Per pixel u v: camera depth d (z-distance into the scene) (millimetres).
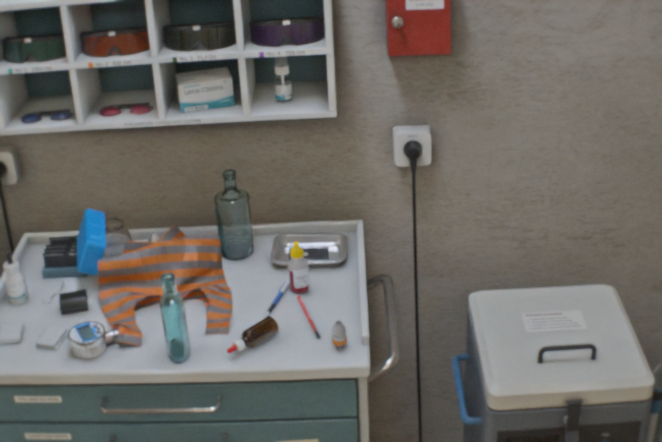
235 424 1855
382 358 2448
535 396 1869
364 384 1819
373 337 2419
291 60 2084
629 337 1985
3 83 1958
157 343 1867
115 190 2235
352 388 1813
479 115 2149
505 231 2282
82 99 1957
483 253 2309
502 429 1904
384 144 2182
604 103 2133
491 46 2076
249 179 2222
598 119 2151
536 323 2051
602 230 2280
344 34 2066
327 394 1820
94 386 1818
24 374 1798
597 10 2035
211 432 1865
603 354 1941
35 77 2099
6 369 1806
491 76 2107
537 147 2183
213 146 2185
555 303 2113
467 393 2234
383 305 2376
